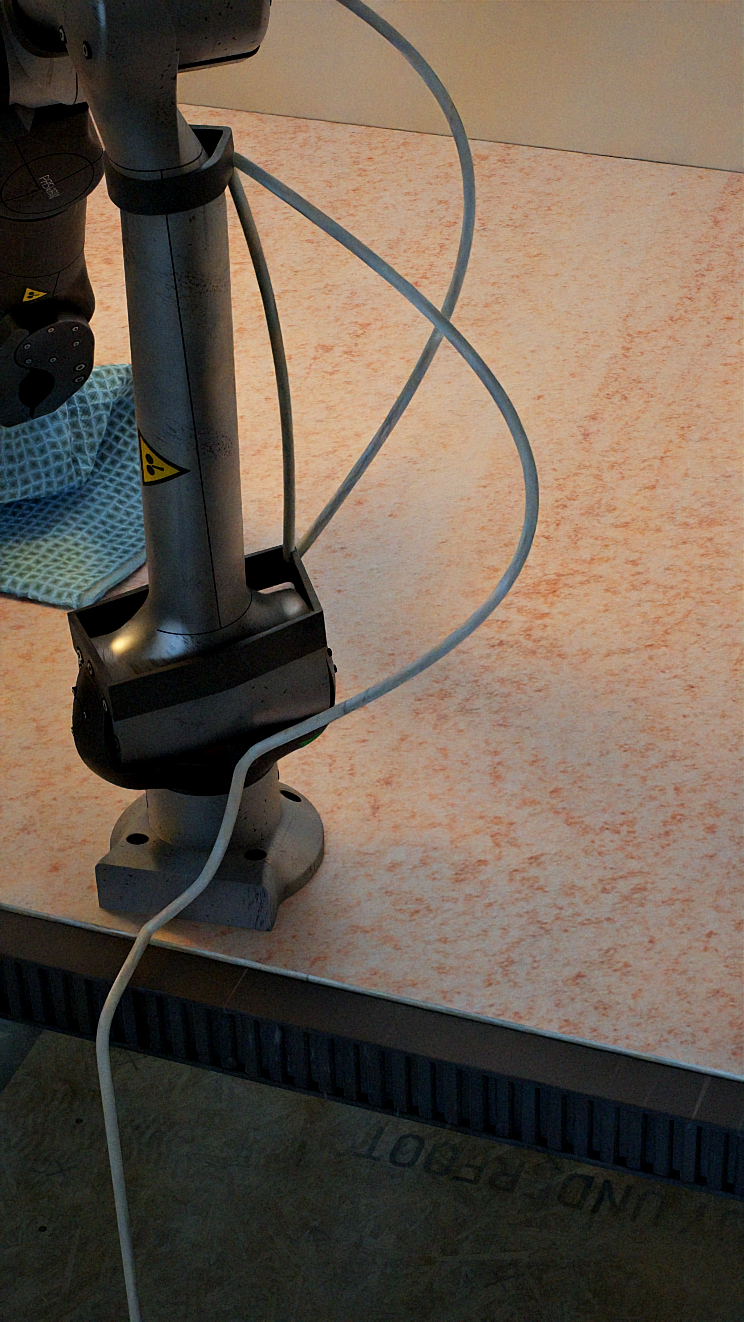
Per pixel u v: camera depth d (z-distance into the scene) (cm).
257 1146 235.4
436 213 192.8
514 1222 226.9
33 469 155.0
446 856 131.2
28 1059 245.7
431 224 191.3
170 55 103.6
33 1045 247.2
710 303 179.6
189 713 122.9
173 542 118.9
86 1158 234.8
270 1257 224.4
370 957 125.1
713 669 143.8
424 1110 122.0
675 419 166.6
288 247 188.9
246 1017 122.8
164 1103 240.3
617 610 148.9
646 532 155.6
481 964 124.4
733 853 130.6
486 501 159.1
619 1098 117.1
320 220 110.9
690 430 165.4
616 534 155.5
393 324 178.5
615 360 173.3
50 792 136.5
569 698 142.0
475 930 126.4
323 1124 237.5
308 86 206.3
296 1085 124.2
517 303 180.5
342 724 140.7
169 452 115.9
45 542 155.0
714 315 178.1
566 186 196.0
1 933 127.8
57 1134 237.4
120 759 123.2
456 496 159.7
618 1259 223.0
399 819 133.7
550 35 196.5
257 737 128.8
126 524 157.6
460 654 145.7
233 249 188.9
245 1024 123.2
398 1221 227.4
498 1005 122.0
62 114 127.7
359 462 127.2
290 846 129.3
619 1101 117.0
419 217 192.3
